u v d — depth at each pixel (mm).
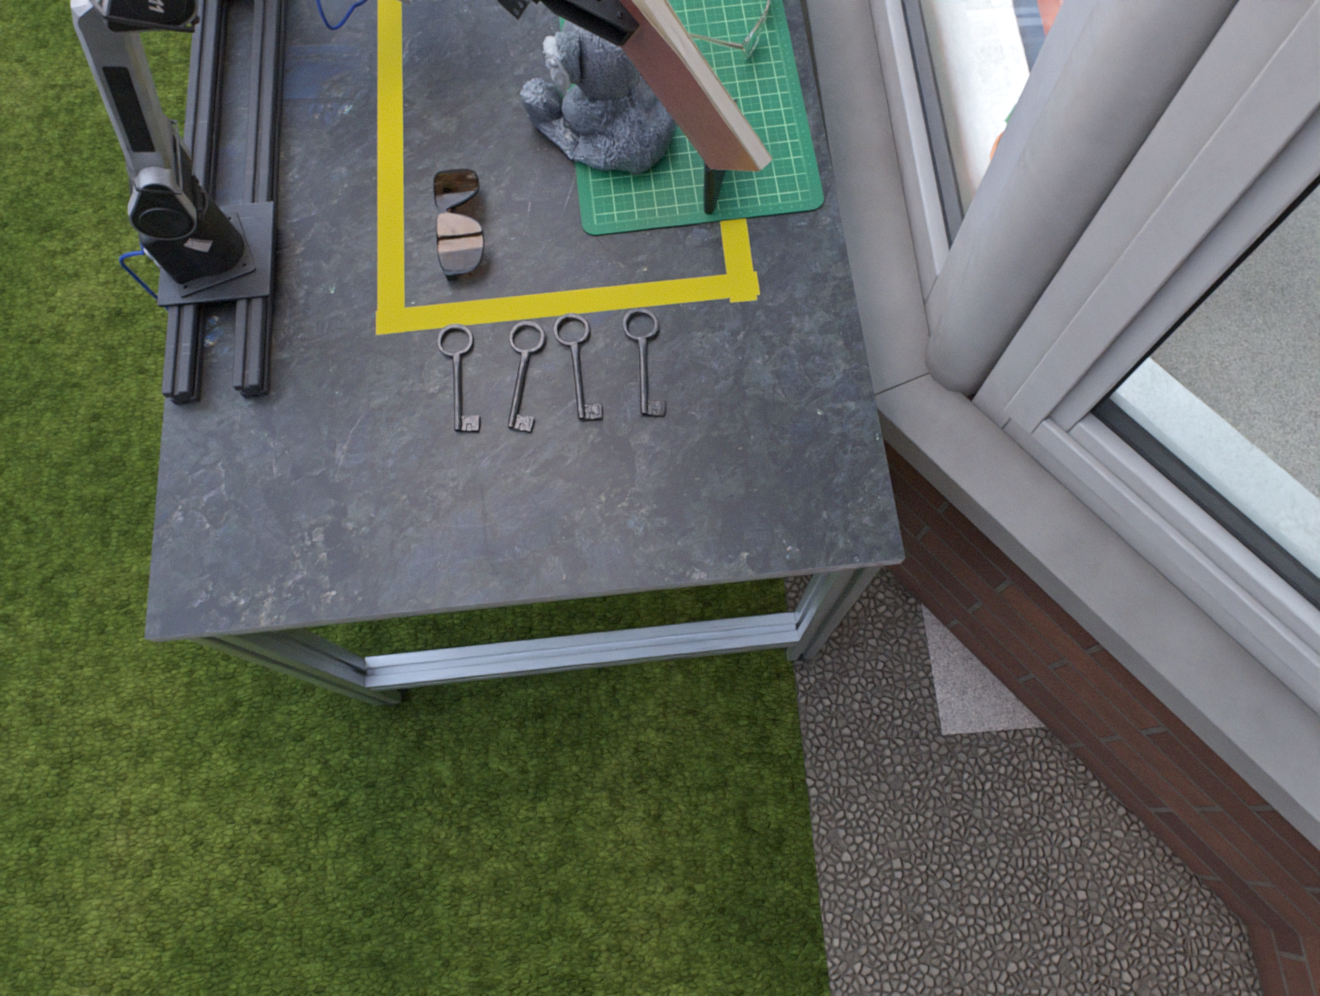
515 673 1538
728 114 792
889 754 1678
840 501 1044
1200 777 1345
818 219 1166
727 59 1246
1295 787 1100
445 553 1028
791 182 1181
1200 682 1141
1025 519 1211
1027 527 1208
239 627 1003
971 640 1693
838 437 1070
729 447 1067
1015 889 1604
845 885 1608
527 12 1279
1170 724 1307
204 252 1061
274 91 1207
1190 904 1594
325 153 1205
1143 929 1582
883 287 1325
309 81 1244
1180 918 1587
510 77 1243
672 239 1158
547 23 1272
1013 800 1651
